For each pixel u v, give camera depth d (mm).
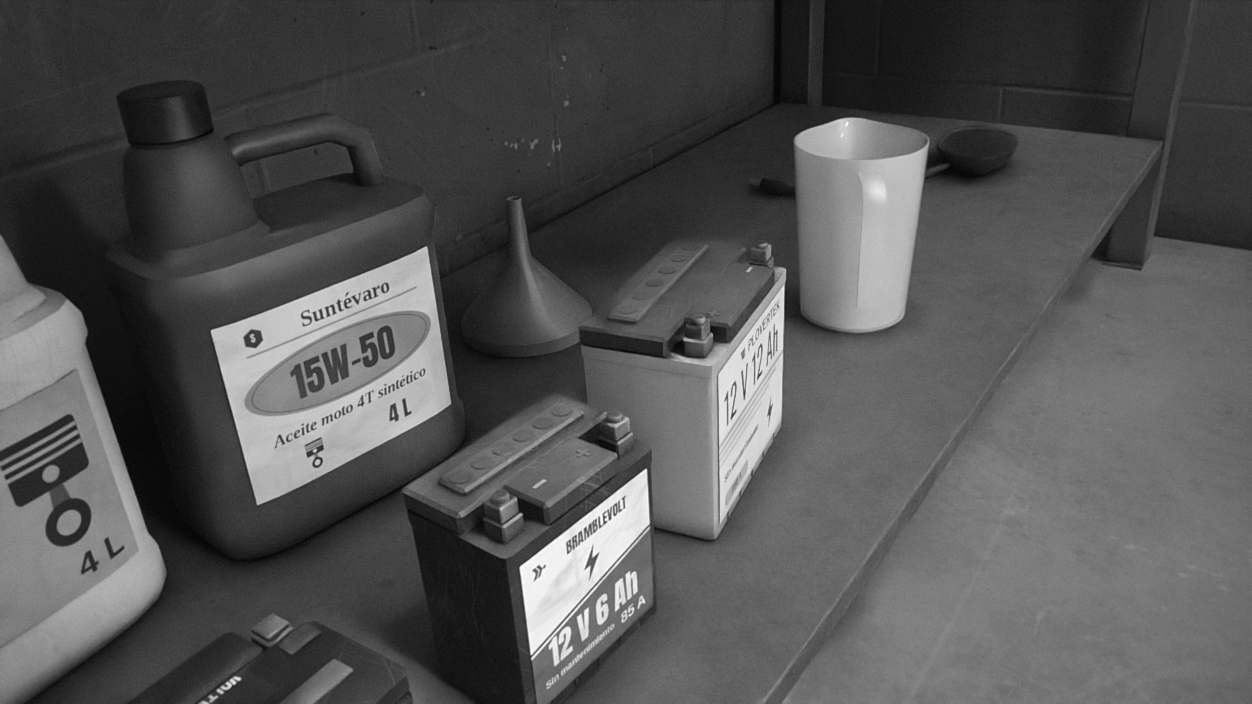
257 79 852
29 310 535
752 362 667
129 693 567
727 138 1458
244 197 602
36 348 526
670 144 1408
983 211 1147
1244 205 1433
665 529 667
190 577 654
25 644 553
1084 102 1495
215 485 634
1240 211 1439
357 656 433
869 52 1646
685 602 607
